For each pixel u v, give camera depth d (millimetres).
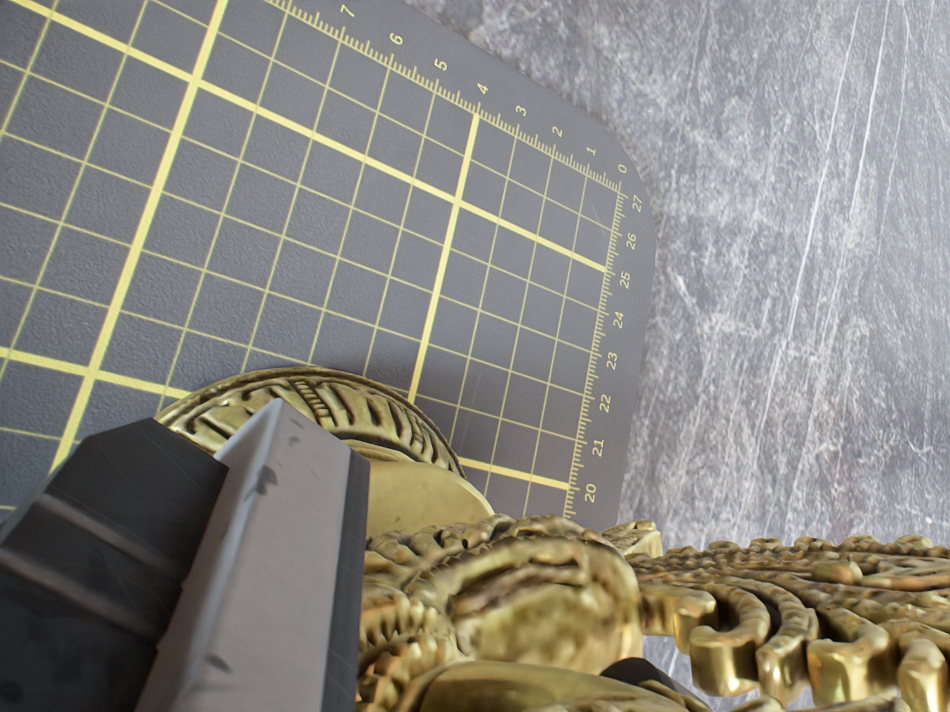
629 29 213
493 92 180
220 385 130
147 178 134
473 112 176
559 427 179
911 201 295
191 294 136
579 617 79
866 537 104
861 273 269
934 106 315
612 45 209
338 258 152
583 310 188
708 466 212
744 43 244
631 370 195
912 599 75
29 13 127
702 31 232
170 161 136
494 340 172
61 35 129
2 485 117
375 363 154
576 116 194
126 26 135
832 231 261
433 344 162
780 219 245
